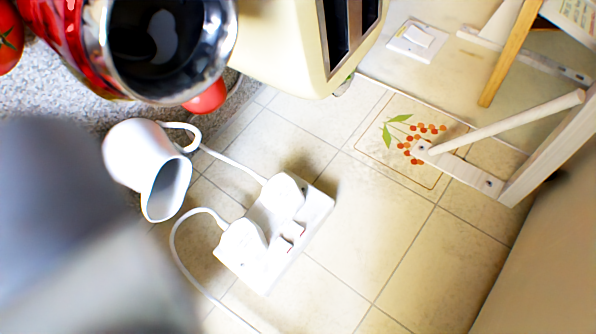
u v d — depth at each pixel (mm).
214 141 510
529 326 196
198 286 383
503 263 360
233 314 364
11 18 193
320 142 479
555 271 207
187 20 162
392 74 529
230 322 379
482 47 529
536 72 488
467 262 368
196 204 462
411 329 345
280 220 396
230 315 364
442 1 599
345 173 448
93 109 329
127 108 363
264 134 502
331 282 383
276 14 228
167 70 169
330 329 359
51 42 156
